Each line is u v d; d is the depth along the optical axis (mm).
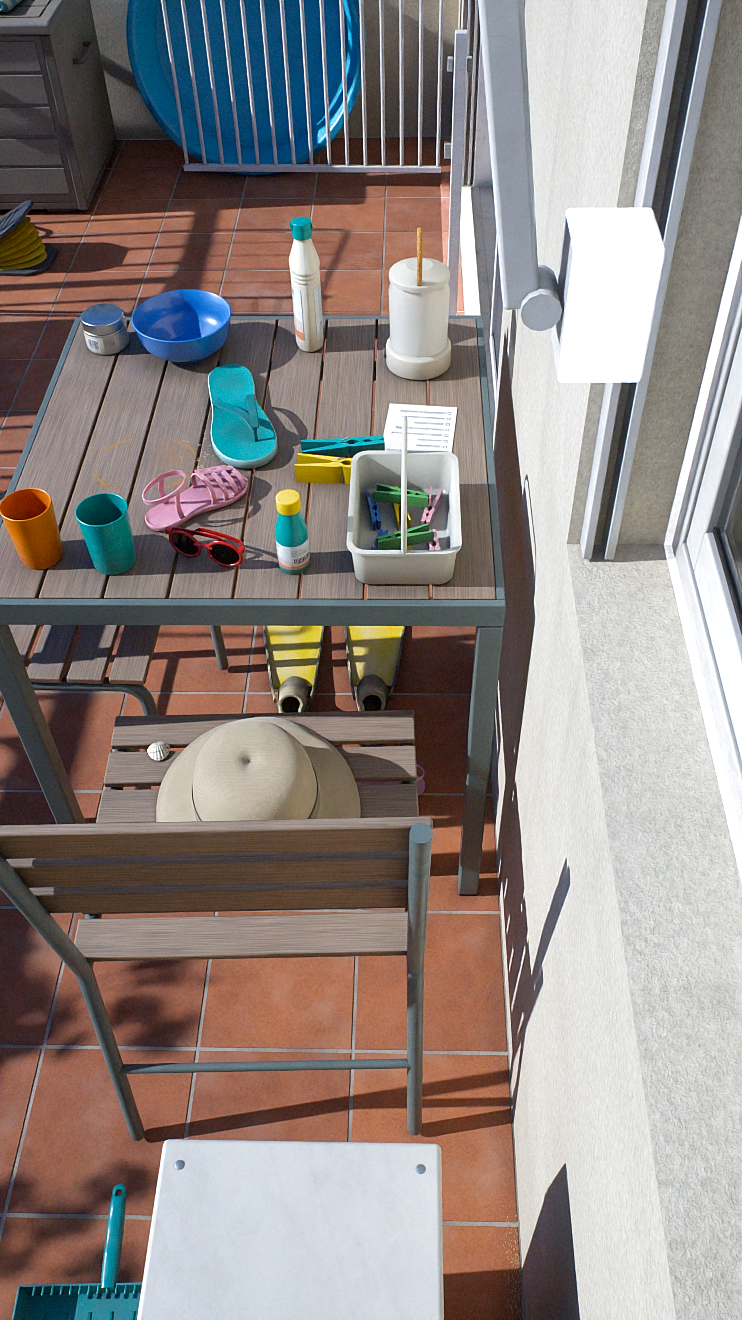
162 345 1693
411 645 2326
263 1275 968
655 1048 766
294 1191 1015
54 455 1601
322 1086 1696
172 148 4048
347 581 1409
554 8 1238
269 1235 990
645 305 714
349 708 2211
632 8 801
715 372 962
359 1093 1688
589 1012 970
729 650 926
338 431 1628
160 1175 1027
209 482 1489
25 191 3637
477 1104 1674
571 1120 1073
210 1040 1749
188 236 3582
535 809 1388
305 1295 957
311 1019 1770
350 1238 987
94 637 1719
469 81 3556
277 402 1682
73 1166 1623
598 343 736
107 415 1666
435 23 3792
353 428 1633
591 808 964
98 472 1572
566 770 1118
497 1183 1596
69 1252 1544
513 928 1670
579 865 1030
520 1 598
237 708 2216
